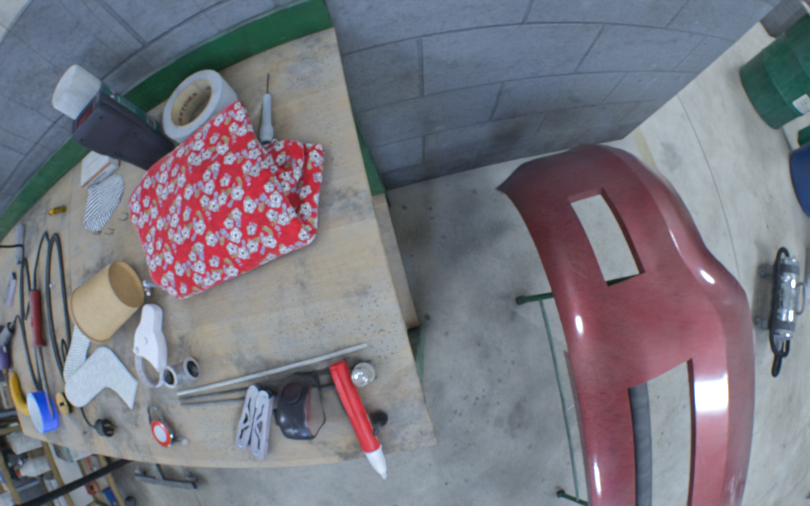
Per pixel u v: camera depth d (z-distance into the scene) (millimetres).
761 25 1524
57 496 409
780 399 1116
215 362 352
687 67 690
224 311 360
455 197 1297
